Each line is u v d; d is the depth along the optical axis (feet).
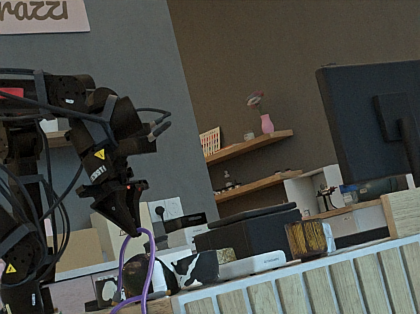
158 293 5.087
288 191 19.881
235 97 22.176
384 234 7.937
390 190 18.534
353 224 17.400
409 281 5.745
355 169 6.813
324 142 20.356
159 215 13.794
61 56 13.443
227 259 6.257
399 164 7.112
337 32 19.780
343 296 5.361
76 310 10.969
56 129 12.593
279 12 20.894
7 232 5.320
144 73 14.255
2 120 6.941
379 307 5.513
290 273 5.208
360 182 6.837
